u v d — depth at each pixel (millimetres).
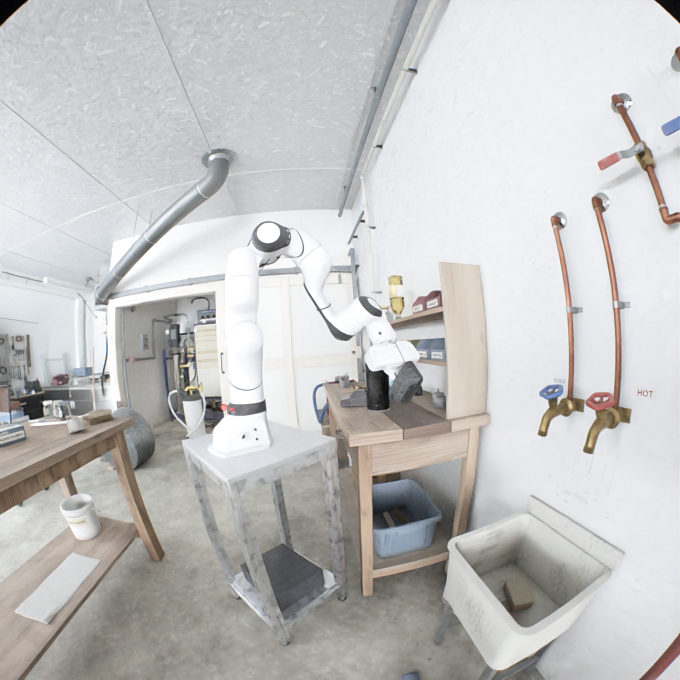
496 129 575
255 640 619
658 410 265
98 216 1933
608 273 371
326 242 3085
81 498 882
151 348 3784
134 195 1859
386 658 543
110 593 634
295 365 3023
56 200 1334
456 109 726
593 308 432
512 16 257
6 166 651
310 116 1412
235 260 750
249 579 823
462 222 942
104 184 1492
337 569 859
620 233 313
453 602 500
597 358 432
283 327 2986
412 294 1576
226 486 575
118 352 2811
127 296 2751
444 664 471
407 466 884
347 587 963
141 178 1648
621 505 313
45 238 1793
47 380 2961
